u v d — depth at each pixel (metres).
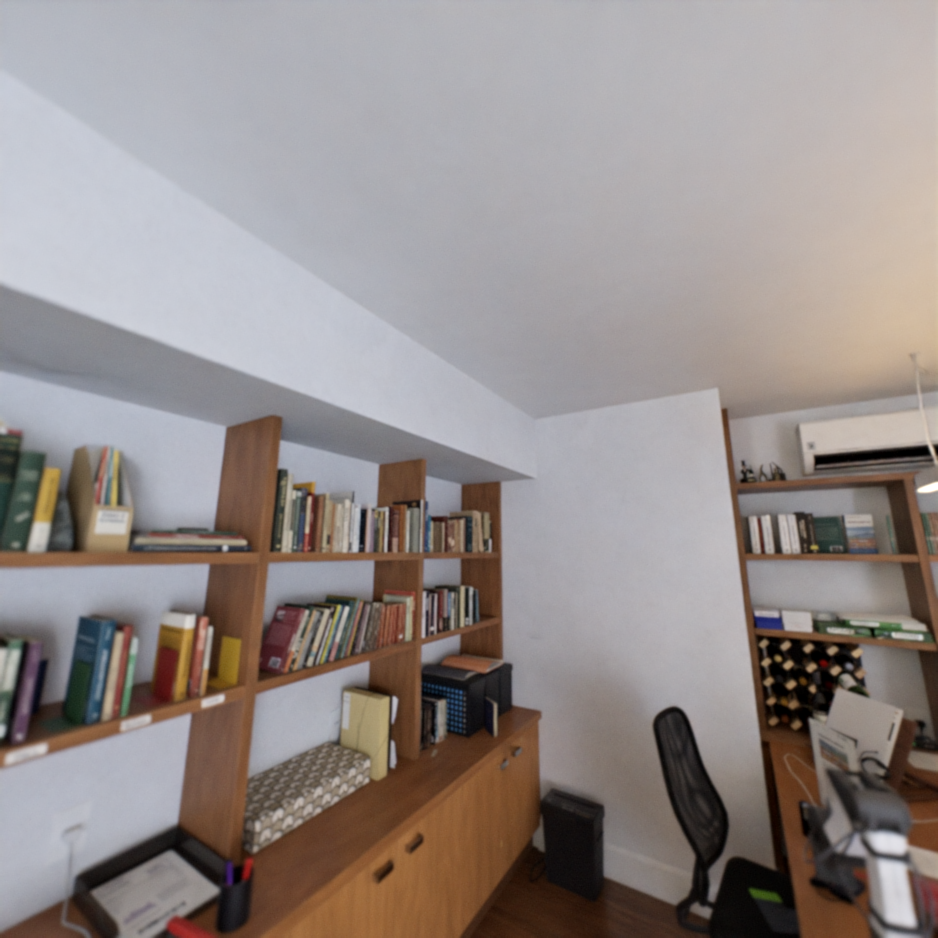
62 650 1.207
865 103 0.849
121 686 1.088
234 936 1.048
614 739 2.304
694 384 2.276
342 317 1.476
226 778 1.300
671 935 1.871
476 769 1.901
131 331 0.940
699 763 1.821
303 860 1.306
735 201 1.087
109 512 1.106
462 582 2.937
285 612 1.579
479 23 0.723
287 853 1.336
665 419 2.444
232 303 1.140
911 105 0.852
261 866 1.281
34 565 0.959
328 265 1.339
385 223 1.166
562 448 2.754
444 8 0.703
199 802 1.352
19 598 1.146
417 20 0.719
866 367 2.058
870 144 0.934
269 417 1.513
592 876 2.058
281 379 1.244
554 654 2.556
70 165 0.873
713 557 2.201
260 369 1.190
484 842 1.930
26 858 1.109
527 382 2.260
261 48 0.761
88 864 1.208
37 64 0.787
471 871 1.826
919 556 2.079
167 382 1.226
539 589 2.675
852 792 0.915
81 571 1.259
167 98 0.846
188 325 1.038
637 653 2.315
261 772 1.639
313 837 1.411
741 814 1.968
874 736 1.758
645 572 2.363
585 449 2.670
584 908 2.010
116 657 1.083
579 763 2.378
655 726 1.648
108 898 1.149
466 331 1.738
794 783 1.737
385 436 1.795
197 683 1.236
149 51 0.766
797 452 2.655
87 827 1.207
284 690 1.765
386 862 1.432
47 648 1.182
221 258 1.127
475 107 0.860
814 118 0.879
